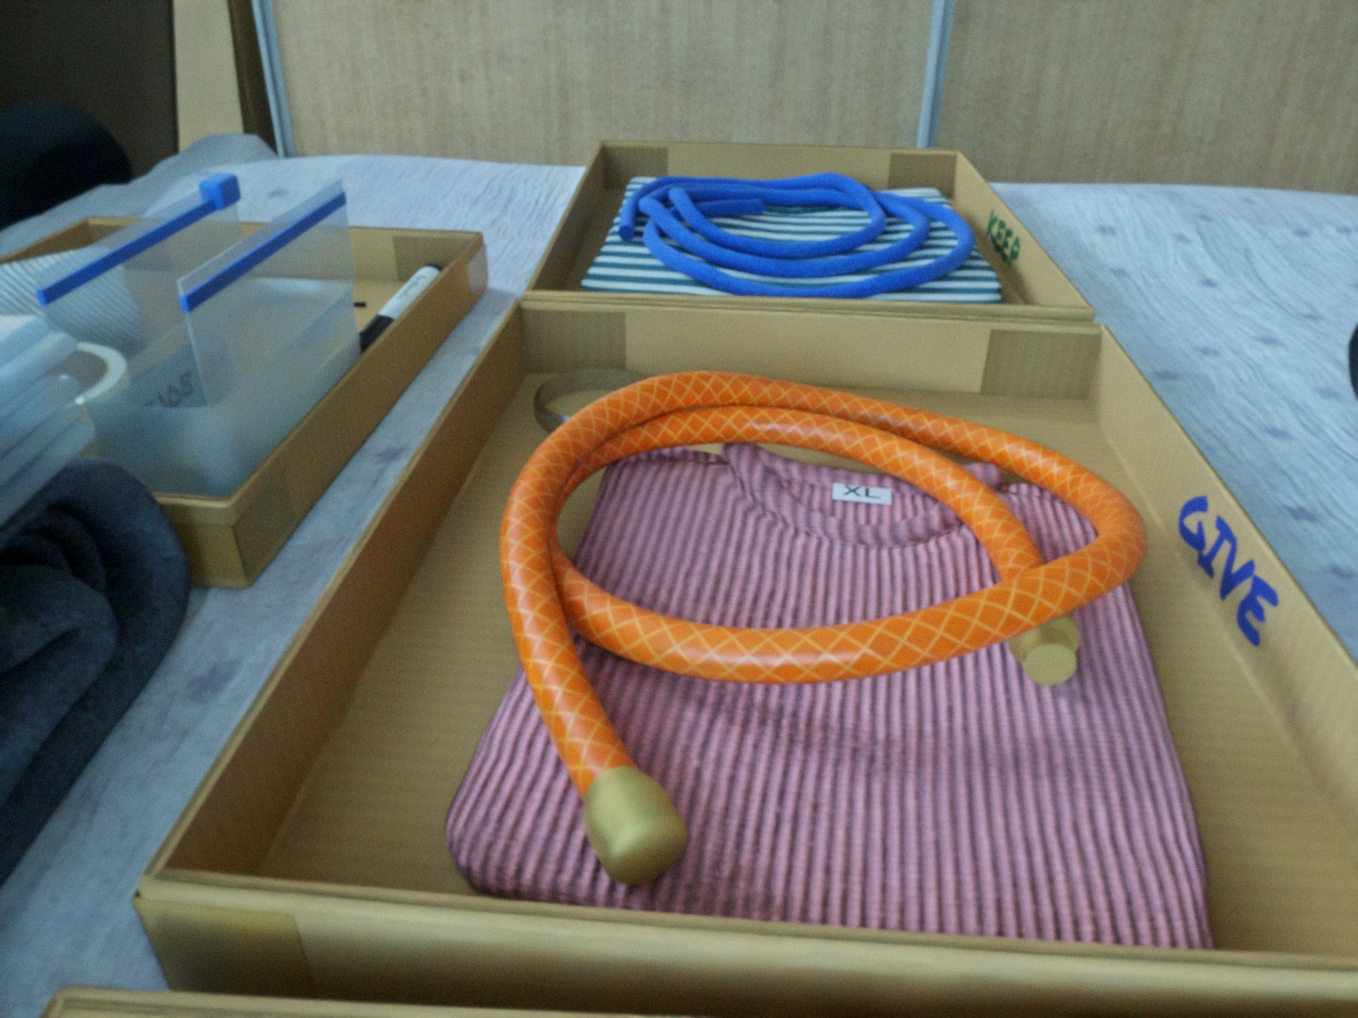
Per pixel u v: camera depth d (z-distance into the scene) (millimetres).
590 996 227
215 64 1696
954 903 256
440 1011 199
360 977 231
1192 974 208
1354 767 289
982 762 301
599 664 332
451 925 218
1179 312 681
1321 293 724
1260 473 489
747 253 699
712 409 466
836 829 280
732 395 470
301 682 299
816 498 442
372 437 510
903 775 298
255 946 228
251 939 227
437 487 422
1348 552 429
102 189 1003
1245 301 704
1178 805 283
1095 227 794
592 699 289
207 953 232
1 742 271
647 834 246
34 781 289
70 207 971
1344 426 537
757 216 791
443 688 343
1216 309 687
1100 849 269
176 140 1306
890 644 300
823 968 215
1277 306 696
